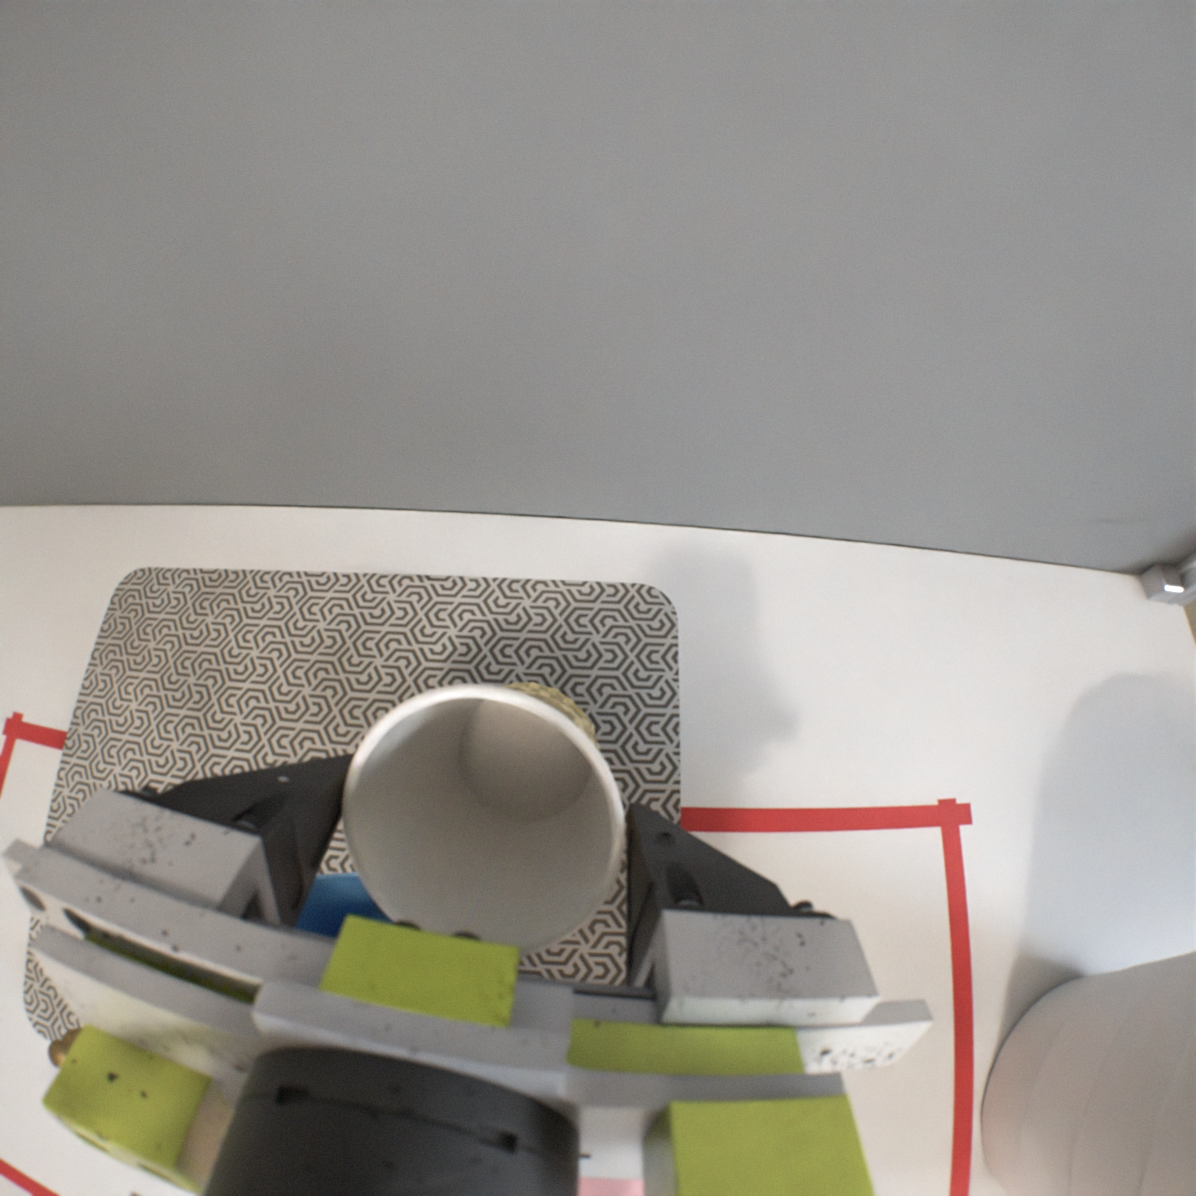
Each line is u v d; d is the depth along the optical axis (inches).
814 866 13.21
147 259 9.08
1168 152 5.91
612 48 6.48
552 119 7.52
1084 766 14.42
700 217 8.98
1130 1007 7.84
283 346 11.58
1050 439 12.64
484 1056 2.62
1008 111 6.34
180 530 16.64
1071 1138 6.79
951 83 6.21
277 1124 2.13
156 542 16.40
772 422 13.37
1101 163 6.57
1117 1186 5.06
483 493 16.43
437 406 13.40
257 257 9.48
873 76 6.40
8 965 10.09
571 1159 2.68
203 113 6.69
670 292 10.44
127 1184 8.05
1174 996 6.88
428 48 6.38
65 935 2.68
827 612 16.31
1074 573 17.49
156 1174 2.39
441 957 3.14
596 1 5.84
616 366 12.19
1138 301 8.69
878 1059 4.14
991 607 16.68
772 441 13.95
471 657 15.16
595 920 12.44
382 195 8.60
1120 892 12.70
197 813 4.19
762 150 7.78
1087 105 5.80
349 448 14.76
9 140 5.84
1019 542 16.73
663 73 6.79
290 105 6.90
